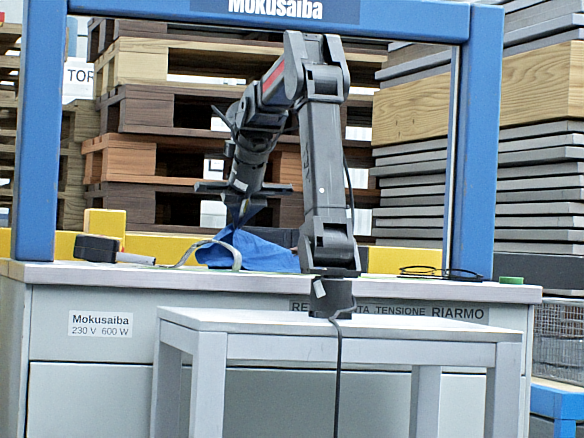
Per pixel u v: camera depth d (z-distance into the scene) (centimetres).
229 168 568.3
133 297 259.1
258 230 302.0
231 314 238.1
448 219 298.0
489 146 294.3
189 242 317.3
